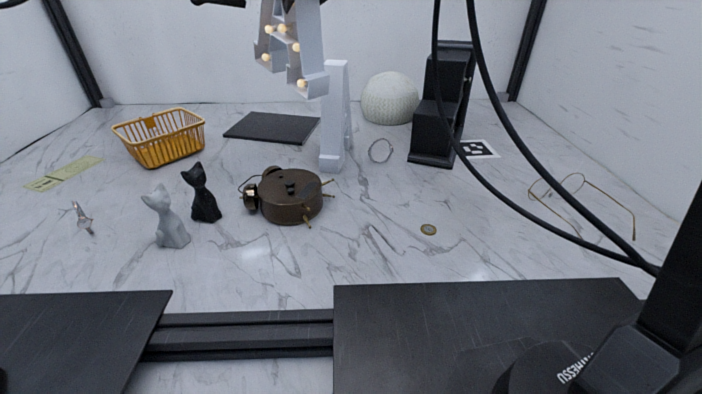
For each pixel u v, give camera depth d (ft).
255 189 2.048
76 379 1.061
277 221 1.886
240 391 1.168
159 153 2.618
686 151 1.845
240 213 2.001
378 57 3.387
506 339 1.167
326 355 1.259
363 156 2.584
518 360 0.842
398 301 1.300
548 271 1.614
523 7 3.155
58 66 3.075
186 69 3.401
